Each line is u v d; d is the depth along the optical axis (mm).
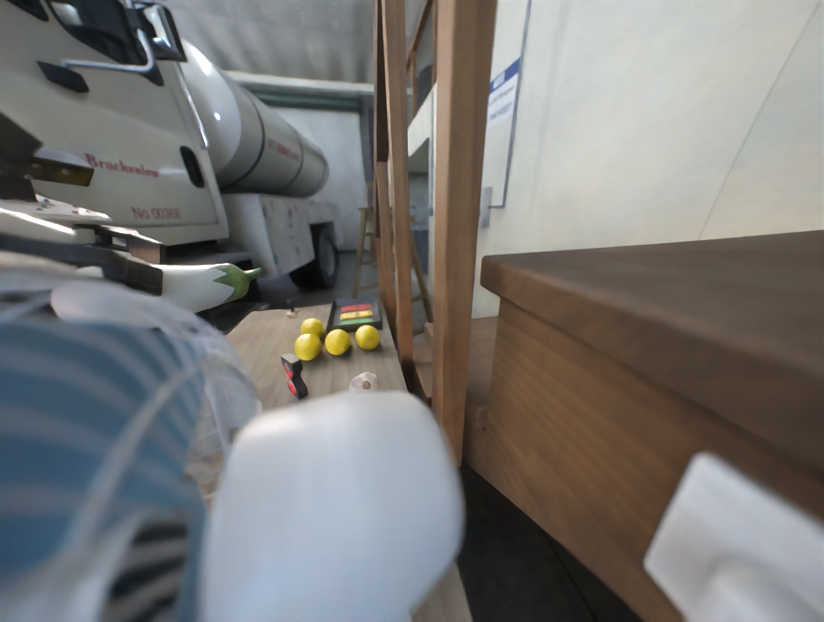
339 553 90
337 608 88
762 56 730
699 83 836
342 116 7252
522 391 257
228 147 2407
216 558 83
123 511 69
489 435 343
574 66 1239
